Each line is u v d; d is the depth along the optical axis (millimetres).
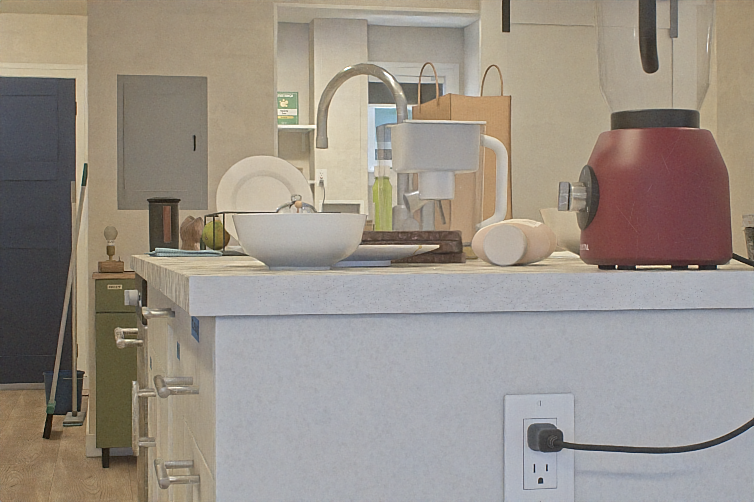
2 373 8319
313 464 1198
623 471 1262
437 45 8915
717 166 1355
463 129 2056
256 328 1187
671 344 1272
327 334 1201
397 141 2070
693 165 1336
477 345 1231
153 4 5781
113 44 5744
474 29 8697
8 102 8330
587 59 6155
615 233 1348
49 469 5399
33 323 8366
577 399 1252
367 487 1209
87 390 8317
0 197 8321
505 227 1594
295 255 1369
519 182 6086
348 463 1205
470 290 1217
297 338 1195
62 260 8395
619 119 1386
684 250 1328
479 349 1231
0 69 8302
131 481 5119
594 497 1256
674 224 1328
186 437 1586
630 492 1264
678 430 1274
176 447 1938
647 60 1316
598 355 1257
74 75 8398
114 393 5392
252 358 1186
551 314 1246
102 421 5382
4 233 8319
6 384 8319
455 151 2061
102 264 5516
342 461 1204
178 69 5804
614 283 1247
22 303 8351
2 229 8324
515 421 1234
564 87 6131
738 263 1757
